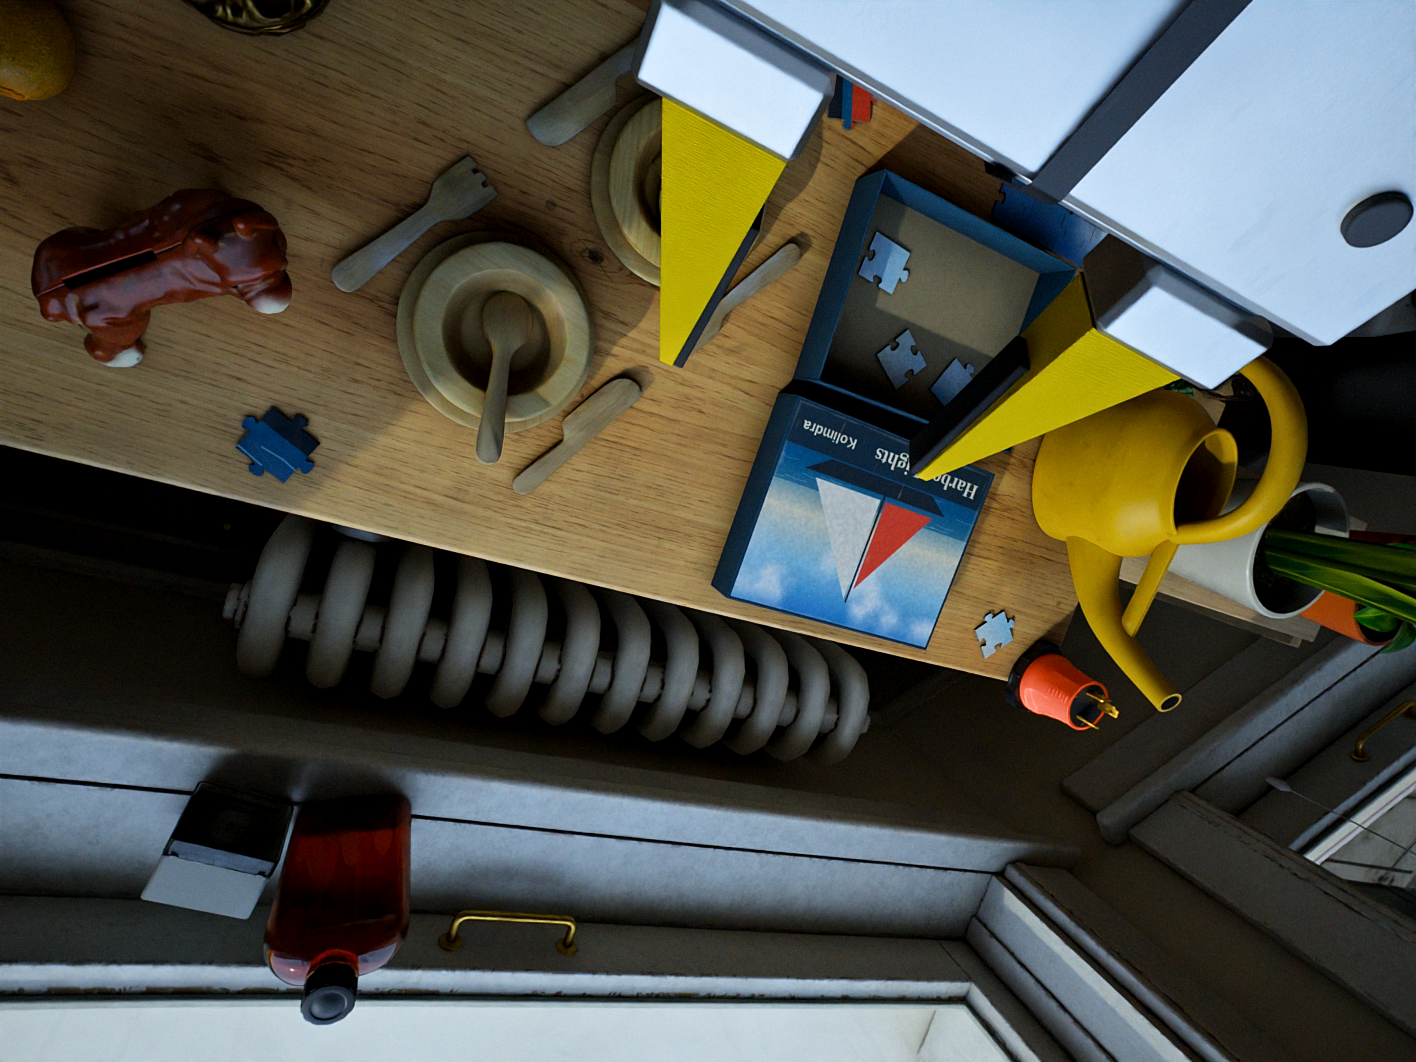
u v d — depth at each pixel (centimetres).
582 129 52.2
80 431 47.1
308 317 49.8
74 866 61.1
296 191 47.9
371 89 47.9
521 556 58.3
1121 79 8.2
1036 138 8.8
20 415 46.0
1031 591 76.5
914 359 65.1
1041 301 66.7
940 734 137.9
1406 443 178.2
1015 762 125.2
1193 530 60.9
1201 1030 74.3
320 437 51.7
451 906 73.0
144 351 47.2
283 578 72.3
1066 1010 84.4
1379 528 135.9
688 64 9.6
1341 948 82.8
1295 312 10.0
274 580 71.8
